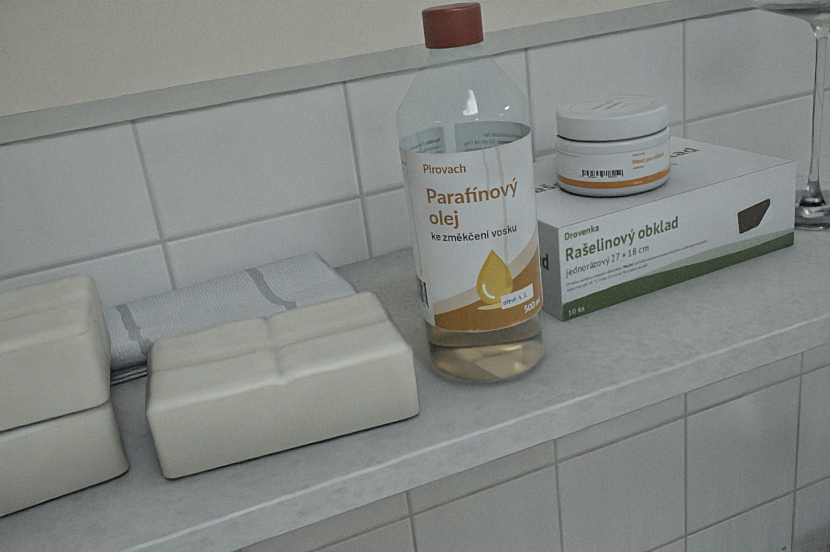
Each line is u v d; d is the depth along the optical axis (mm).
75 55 531
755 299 499
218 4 554
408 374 410
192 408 384
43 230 555
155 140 565
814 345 474
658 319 490
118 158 559
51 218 555
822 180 688
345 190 627
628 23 670
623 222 500
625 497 838
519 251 419
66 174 550
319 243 632
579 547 835
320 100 599
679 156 593
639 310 505
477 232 408
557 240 485
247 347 431
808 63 757
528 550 810
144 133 561
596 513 829
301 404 398
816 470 939
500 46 634
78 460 390
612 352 460
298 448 409
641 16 672
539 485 790
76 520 376
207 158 581
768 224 553
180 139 571
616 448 813
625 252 508
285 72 580
